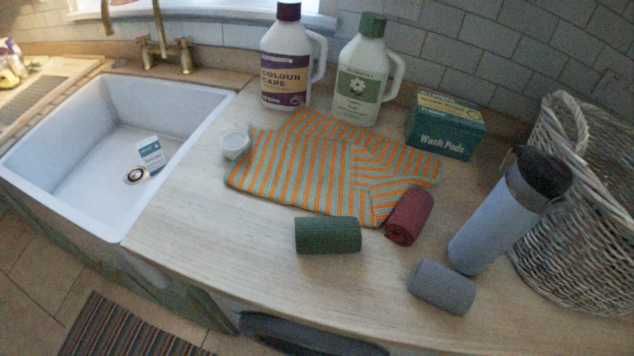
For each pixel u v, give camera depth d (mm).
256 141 608
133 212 473
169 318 1133
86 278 1166
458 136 594
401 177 535
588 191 271
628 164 471
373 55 544
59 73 752
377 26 501
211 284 401
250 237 461
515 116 679
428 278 383
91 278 1173
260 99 721
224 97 751
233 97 736
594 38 440
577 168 288
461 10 533
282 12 513
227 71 812
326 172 564
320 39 566
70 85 730
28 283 1055
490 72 618
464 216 534
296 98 661
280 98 663
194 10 666
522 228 315
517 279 446
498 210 330
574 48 481
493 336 376
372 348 621
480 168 636
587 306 370
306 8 669
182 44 724
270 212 498
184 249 431
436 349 366
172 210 476
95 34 809
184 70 786
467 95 688
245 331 706
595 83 513
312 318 386
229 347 1096
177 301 798
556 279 374
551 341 364
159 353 1013
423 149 646
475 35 565
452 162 636
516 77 600
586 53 475
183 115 843
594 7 393
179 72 799
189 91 764
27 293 1020
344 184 549
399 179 533
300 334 591
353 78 590
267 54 581
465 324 390
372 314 396
